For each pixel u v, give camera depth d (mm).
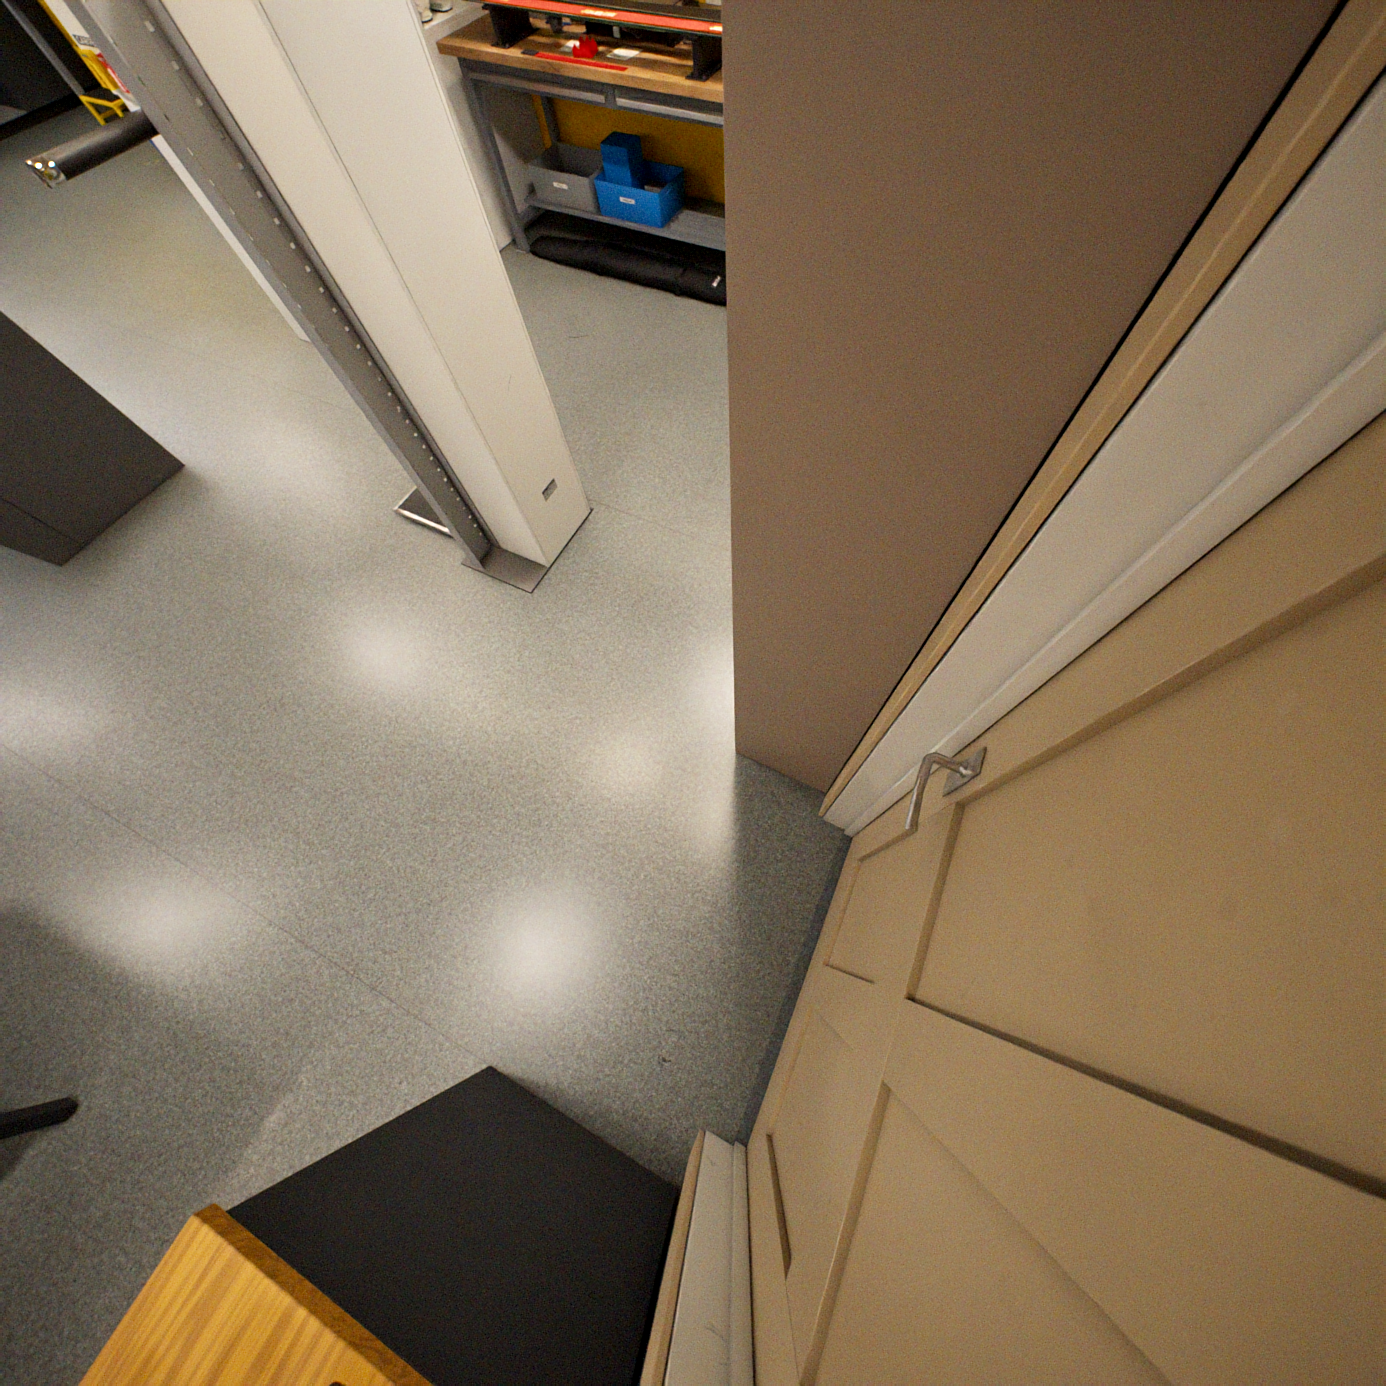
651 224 3046
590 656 2050
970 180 375
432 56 2596
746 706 1442
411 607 2167
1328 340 301
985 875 634
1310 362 312
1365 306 284
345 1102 1454
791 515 740
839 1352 526
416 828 1775
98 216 3643
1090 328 415
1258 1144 236
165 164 3969
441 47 2544
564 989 1561
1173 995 310
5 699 2020
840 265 455
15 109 4238
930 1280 428
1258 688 338
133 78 940
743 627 1075
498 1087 1393
